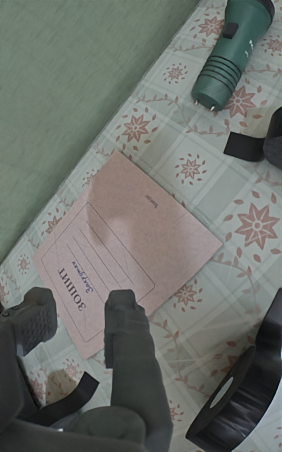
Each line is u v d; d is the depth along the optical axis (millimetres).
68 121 317
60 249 303
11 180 334
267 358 86
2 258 435
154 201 231
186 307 177
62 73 270
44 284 304
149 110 274
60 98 291
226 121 200
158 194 230
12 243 421
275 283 130
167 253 204
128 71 309
